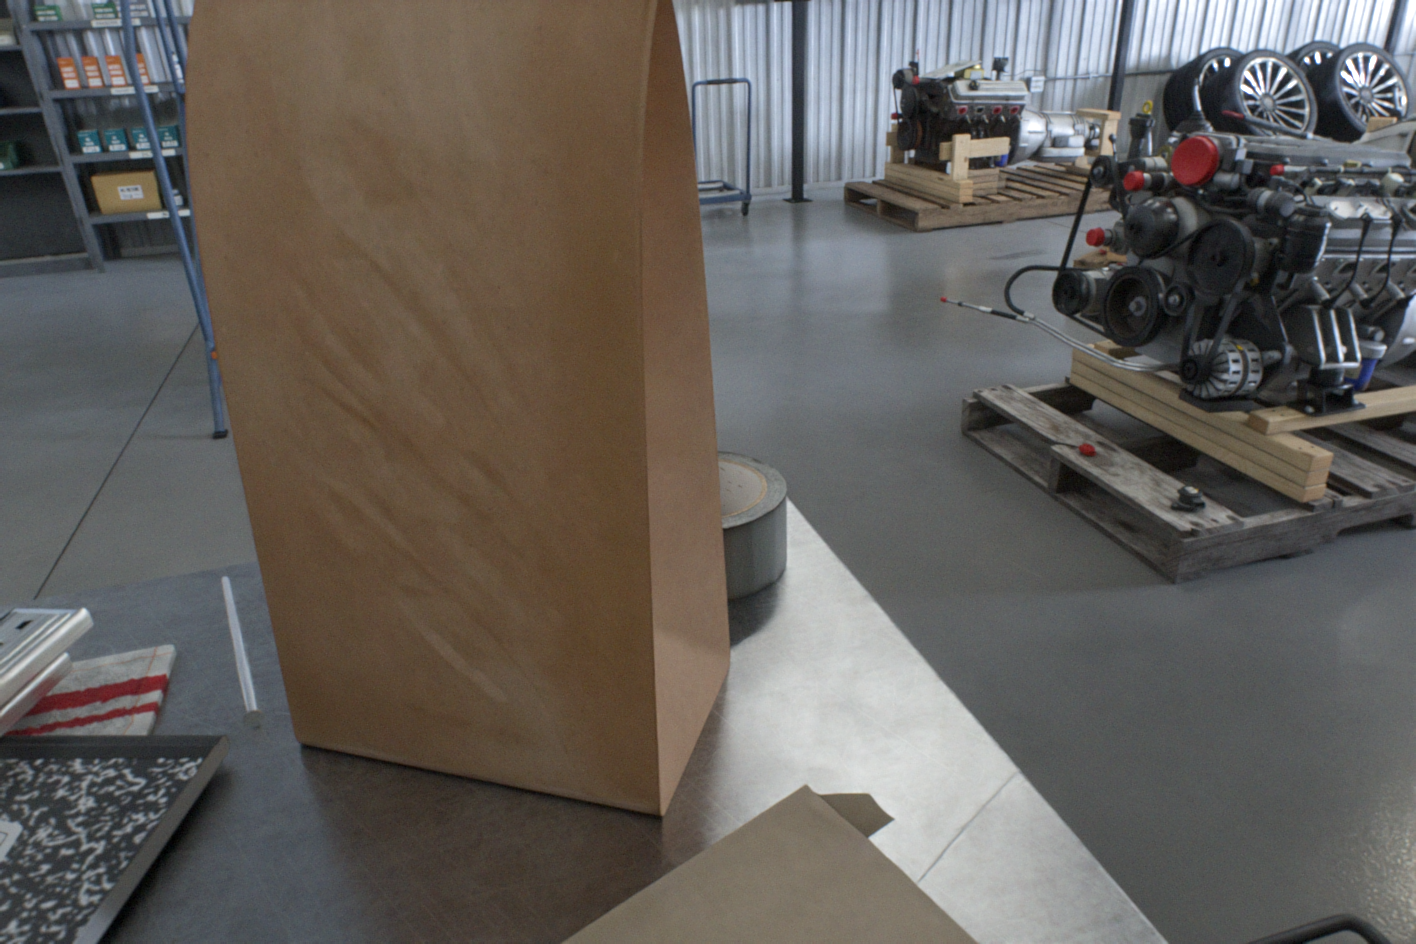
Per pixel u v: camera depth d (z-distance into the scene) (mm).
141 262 5543
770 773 420
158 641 530
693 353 400
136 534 2555
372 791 420
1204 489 2496
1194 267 2167
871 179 6863
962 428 2908
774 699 464
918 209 5341
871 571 2241
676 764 419
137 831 384
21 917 349
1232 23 7205
